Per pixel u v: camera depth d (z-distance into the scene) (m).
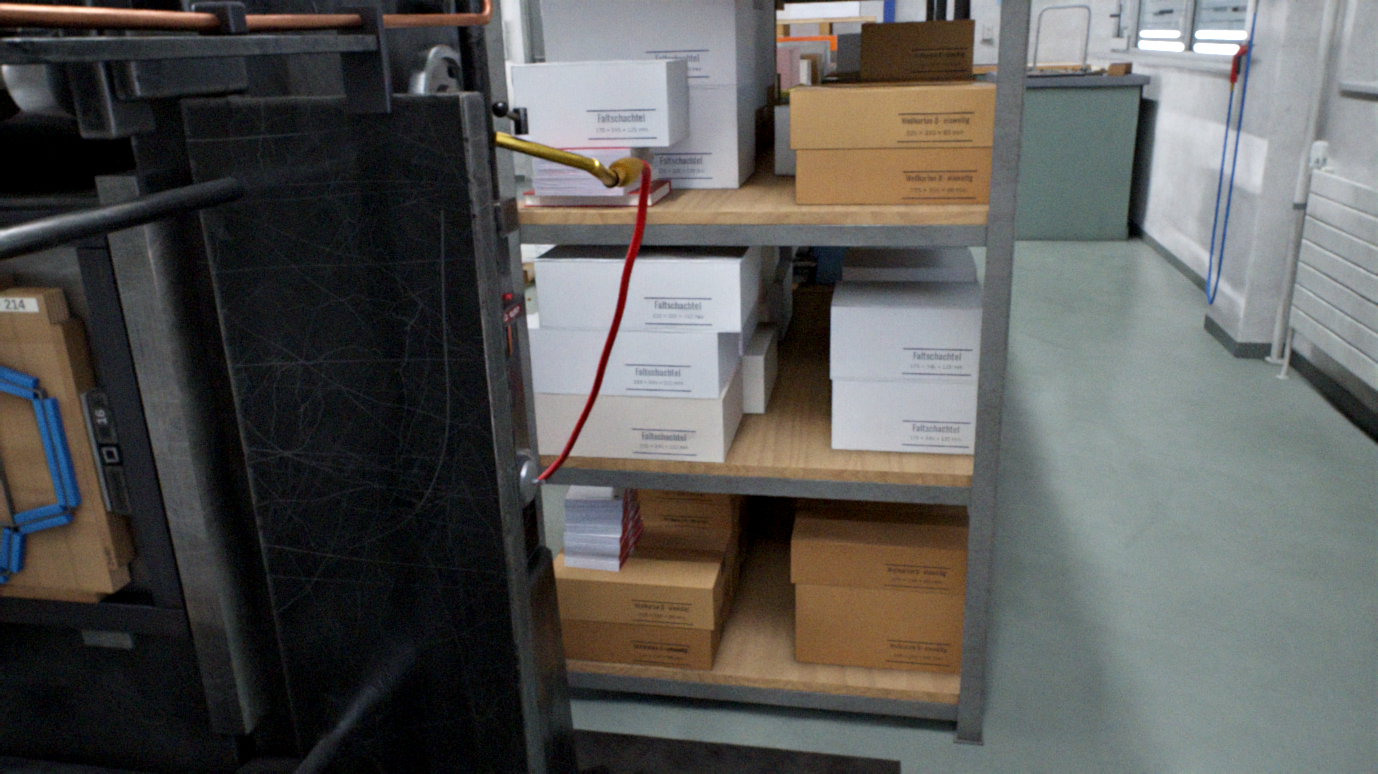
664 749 1.767
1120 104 5.546
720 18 1.699
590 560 1.853
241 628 0.734
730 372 1.773
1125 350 3.847
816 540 1.776
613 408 1.701
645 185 1.115
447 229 0.564
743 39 1.796
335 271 0.585
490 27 1.530
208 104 0.567
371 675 0.674
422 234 0.567
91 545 0.721
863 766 1.710
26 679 0.801
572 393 1.707
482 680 0.658
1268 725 1.782
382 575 0.646
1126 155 5.622
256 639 0.752
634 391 1.684
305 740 0.703
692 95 1.747
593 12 1.734
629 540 1.892
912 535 1.782
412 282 0.578
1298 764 1.687
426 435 0.608
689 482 1.713
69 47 0.332
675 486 1.720
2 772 0.795
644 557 1.892
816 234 1.541
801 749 1.761
